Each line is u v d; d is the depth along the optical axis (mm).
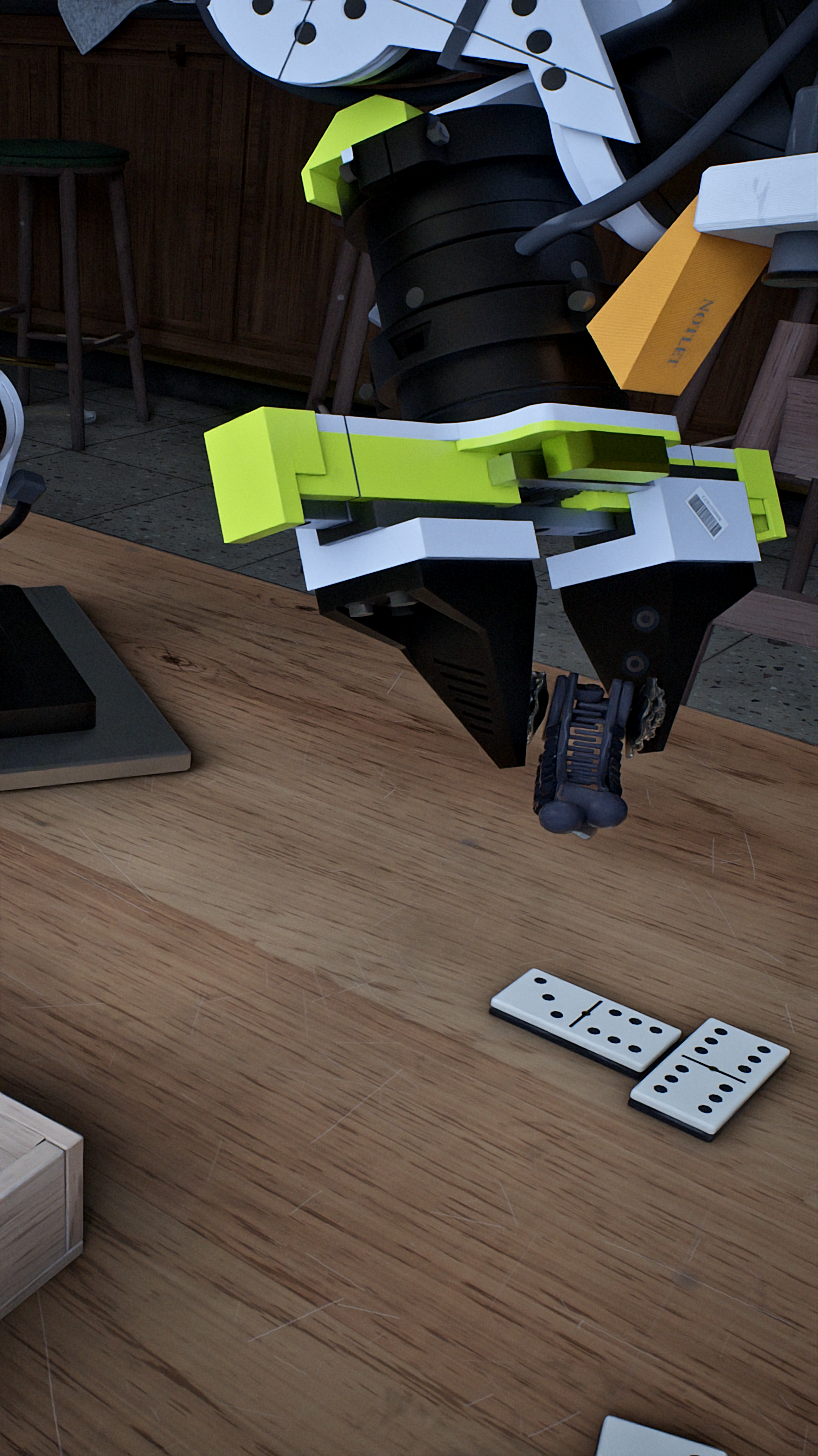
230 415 3708
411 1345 327
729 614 960
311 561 361
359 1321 332
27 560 785
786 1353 328
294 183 3312
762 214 307
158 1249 350
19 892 489
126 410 3723
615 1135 391
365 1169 376
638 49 330
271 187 3355
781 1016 440
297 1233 356
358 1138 387
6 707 562
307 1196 367
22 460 3281
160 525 2893
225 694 637
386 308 383
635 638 395
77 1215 336
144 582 760
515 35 332
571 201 369
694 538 389
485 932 476
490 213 362
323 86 365
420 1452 302
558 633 2439
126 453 3359
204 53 3299
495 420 355
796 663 2353
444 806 552
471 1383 318
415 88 393
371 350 386
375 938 471
